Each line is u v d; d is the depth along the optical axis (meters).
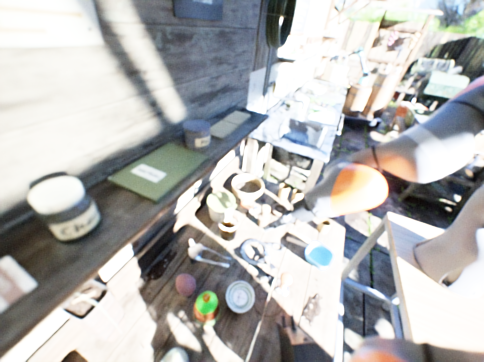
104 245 0.360
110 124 0.470
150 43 0.493
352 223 2.100
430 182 2.579
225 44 0.775
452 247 0.751
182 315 0.643
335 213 0.582
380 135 4.041
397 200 2.484
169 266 0.755
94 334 0.500
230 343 0.600
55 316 0.506
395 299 1.351
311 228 0.974
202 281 0.729
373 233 1.162
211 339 0.601
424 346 0.274
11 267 0.314
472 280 0.727
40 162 0.373
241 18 0.813
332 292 0.747
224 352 0.583
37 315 0.273
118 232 0.383
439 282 0.779
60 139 0.390
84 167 0.449
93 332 0.495
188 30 0.587
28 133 0.345
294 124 1.901
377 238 1.150
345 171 0.556
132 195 0.461
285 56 1.662
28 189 0.371
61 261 0.331
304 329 0.647
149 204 0.445
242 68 0.964
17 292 0.289
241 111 0.944
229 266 0.784
